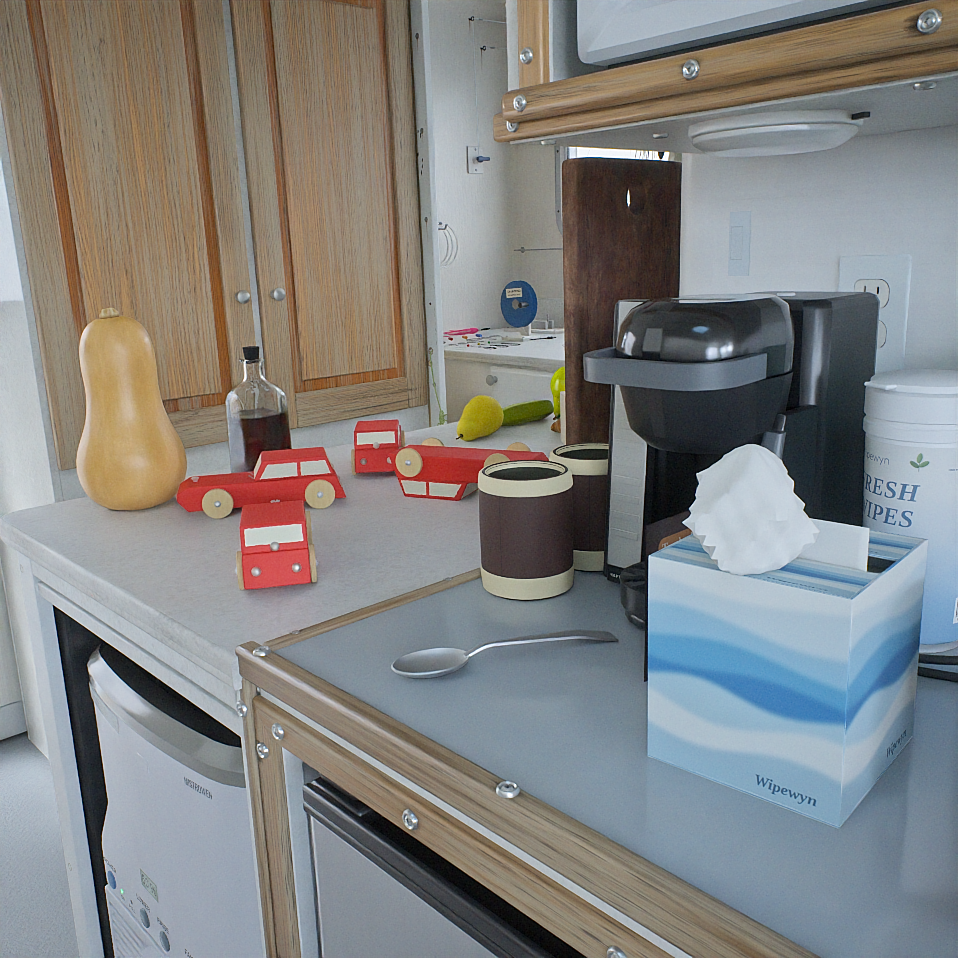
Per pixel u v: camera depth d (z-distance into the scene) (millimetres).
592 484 859
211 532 1058
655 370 657
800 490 745
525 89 776
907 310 903
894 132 884
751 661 506
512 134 816
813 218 956
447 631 761
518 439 1495
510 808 512
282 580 851
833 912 433
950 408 638
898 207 894
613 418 819
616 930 477
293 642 749
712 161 1028
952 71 565
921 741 573
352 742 624
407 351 2478
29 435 1980
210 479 1138
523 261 3444
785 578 493
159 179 1969
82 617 1048
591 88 724
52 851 1995
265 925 791
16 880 1908
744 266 1022
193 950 982
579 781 543
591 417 1244
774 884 453
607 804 520
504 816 516
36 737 2405
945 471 651
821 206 948
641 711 621
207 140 2027
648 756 567
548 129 785
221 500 1107
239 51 2042
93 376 1113
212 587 883
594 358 695
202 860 936
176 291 2030
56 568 1008
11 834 2060
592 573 880
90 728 1198
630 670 680
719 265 1046
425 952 602
